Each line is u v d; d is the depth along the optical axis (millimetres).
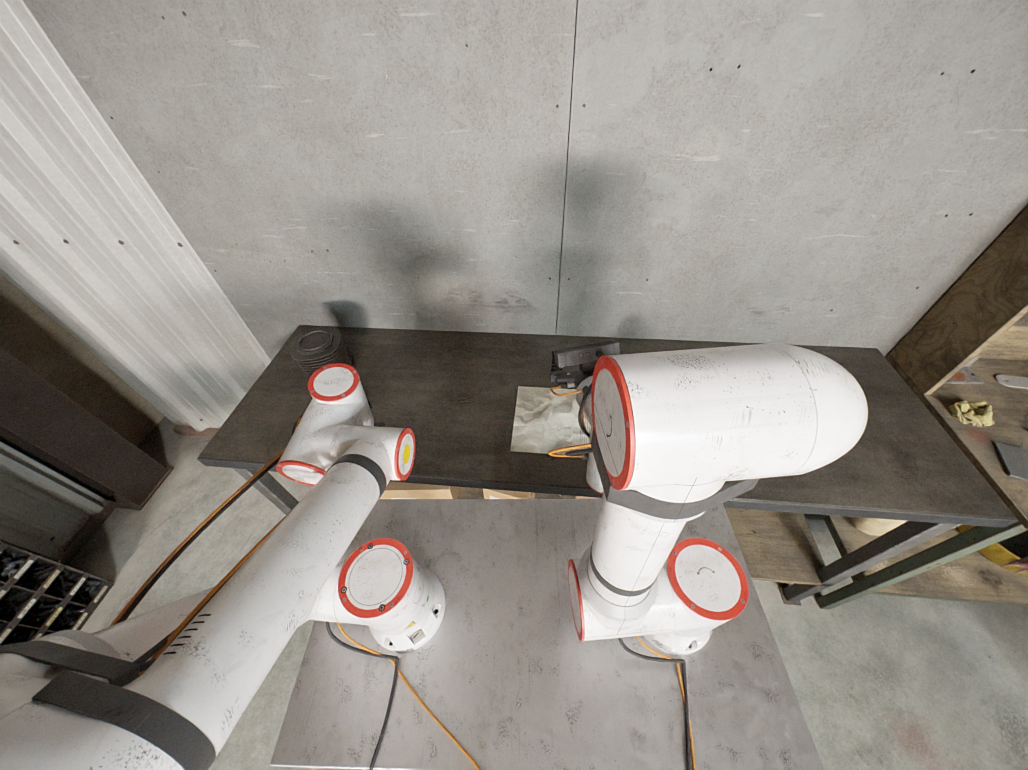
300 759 593
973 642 1416
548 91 831
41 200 1217
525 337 1337
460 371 1231
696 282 1136
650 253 1084
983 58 717
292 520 391
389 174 996
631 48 764
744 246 1040
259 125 939
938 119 793
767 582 1590
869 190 906
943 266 1021
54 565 1470
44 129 1051
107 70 881
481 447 1027
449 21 762
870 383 1136
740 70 771
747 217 983
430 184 1004
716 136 860
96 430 1711
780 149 865
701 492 307
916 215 935
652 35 746
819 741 1250
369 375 1233
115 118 958
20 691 234
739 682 641
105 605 1610
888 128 814
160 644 318
